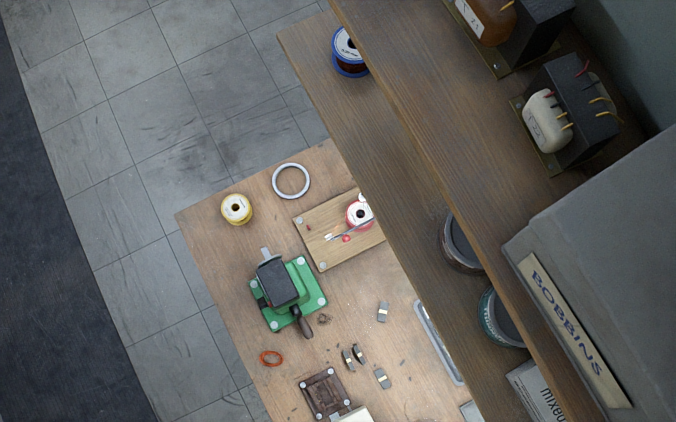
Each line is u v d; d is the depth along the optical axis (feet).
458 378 4.655
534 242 1.491
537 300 1.696
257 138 8.117
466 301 2.863
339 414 4.610
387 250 4.918
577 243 1.304
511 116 1.861
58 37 8.545
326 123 3.085
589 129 1.606
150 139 8.132
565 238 1.313
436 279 2.890
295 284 4.295
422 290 2.878
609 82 1.889
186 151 8.084
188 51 8.446
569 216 1.321
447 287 2.880
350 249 4.863
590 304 1.336
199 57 8.420
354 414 4.378
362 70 3.129
